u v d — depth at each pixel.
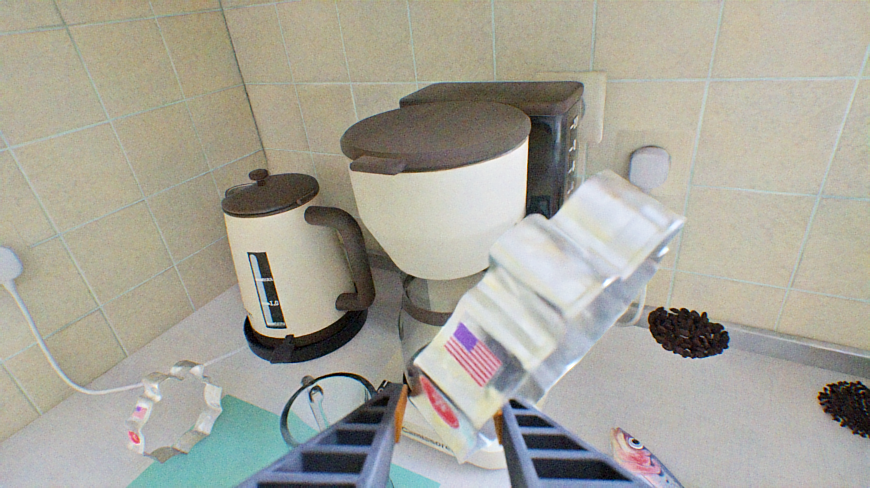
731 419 0.466
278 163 0.809
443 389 0.124
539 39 0.502
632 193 0.126
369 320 0.668
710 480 0.415
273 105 0.748
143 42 0.613
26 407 0.562
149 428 0.536
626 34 0.460
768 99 0.430
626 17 0.453
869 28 0.377
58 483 0.485
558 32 0.490
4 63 0.496
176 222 0.690
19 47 0.505
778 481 0.408
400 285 0.739
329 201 0.791
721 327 0.423
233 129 0.751
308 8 0.628
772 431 0.450
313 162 0.766
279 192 0.555
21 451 0.528
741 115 0.446
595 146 0.527
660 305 0.581
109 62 0.582
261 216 0.531
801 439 0.440
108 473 0.489
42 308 0.560
